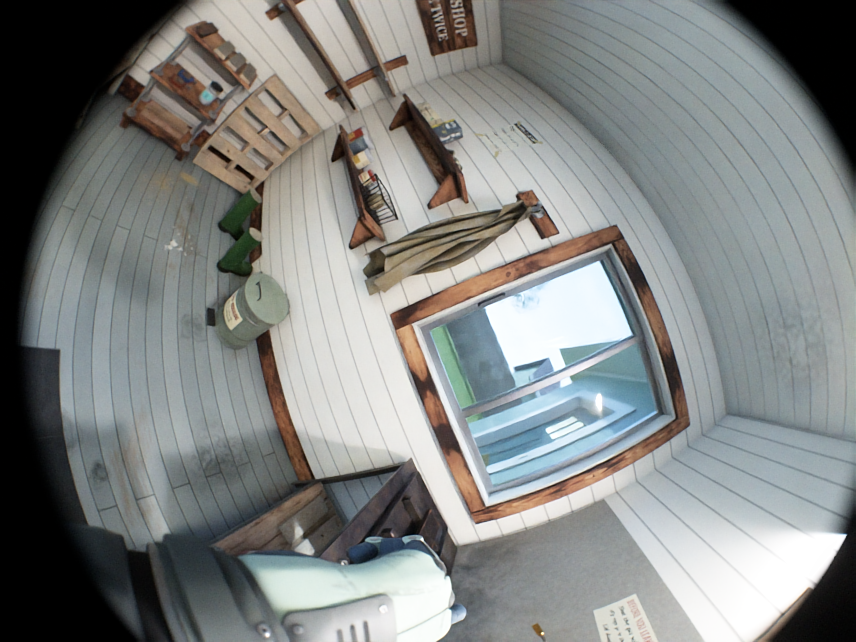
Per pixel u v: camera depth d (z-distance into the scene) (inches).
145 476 11.53
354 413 40.59
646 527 20.26
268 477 34.60
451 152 34.91
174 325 24.90
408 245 35.67
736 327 23.32
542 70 33.85
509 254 38.04
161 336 21.72
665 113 17.50
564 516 32.15
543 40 24.74
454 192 38.40
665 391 32.25
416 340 38.79
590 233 35.18
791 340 11.63
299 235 46.43
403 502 27.47
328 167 47.28
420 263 35.90
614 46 14.35
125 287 14.48
